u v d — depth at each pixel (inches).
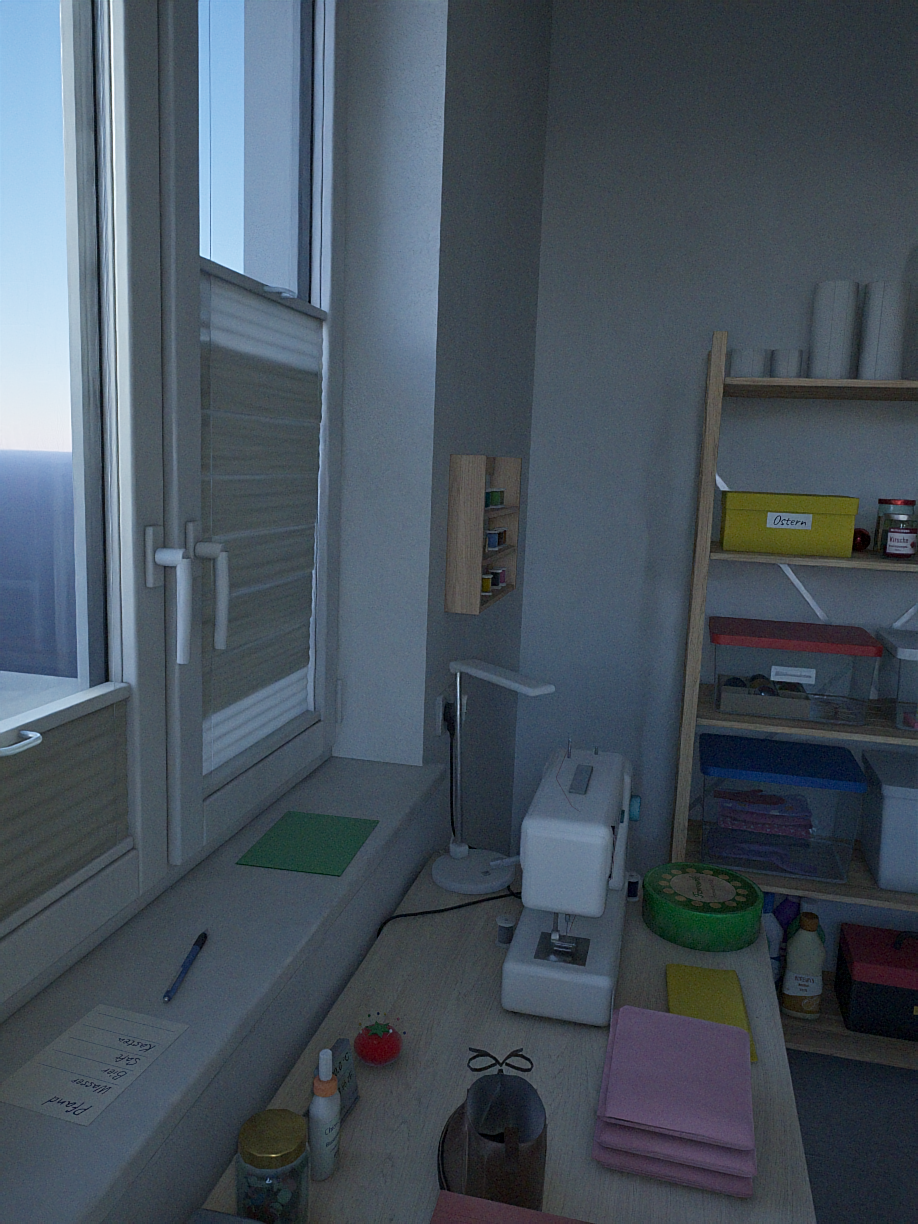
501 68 75.48
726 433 98.67
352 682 67.54
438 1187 37.51
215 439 47.49
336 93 58.01
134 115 37.85
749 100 93.54
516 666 105.51
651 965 54.91
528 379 99.07
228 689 52.05
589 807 49.83
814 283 94.61
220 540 49.28
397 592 65.74
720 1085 39.39
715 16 93.14
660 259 97.65
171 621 44.20
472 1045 46.72
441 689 71.27
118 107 37.46
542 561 105.21
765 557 84.18
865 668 89.78
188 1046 34.60
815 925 92.97
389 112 61.03
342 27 58.16
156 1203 34.12
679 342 98.42
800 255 94.53
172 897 46.05
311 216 59.14
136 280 38.84
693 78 94.42
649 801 106.40
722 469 99.29
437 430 64.48
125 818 41.84
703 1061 41.02
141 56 38.02
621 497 102.15
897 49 89.93
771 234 94.86
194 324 43.60
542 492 104.07
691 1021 43.93
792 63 92.18
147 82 38.56
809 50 91.67
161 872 44.38
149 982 38.64
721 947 56.62
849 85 91.31
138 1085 32.37
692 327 97.91
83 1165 28.67
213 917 44.24
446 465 67.65
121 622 40.98
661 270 97.79
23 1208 26.97
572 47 96.62
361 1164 38.57
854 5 90.22
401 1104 42.24
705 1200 37.39
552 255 100.11
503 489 79.49
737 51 93.14
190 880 47.94
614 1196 37.41
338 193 59.53
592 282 99.56
